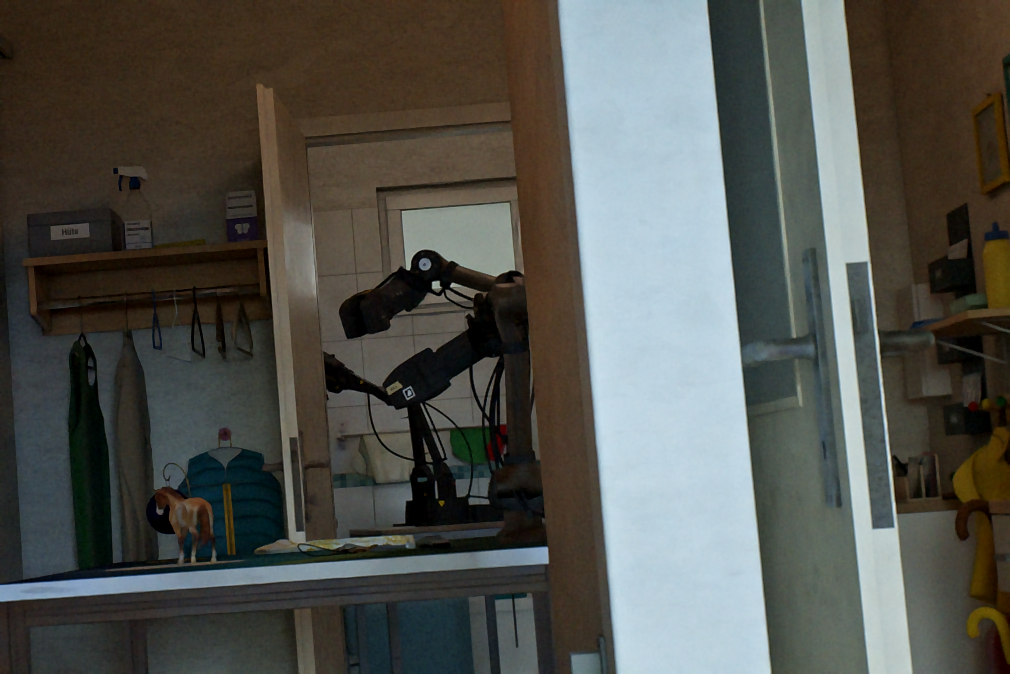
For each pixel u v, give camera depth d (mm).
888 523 2293
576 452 2415
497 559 4350
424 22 7634
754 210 2722
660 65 2112
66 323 7591
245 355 7557
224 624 7467
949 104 6721
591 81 2115
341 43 7646
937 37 6806
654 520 2068
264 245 7290
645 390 2081
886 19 7520
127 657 5922
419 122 7595
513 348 4835
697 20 2114
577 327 2222
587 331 2093
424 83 7612
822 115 2328
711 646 2052
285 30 7665
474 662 9135
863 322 2311
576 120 2112
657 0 2118
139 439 7070
